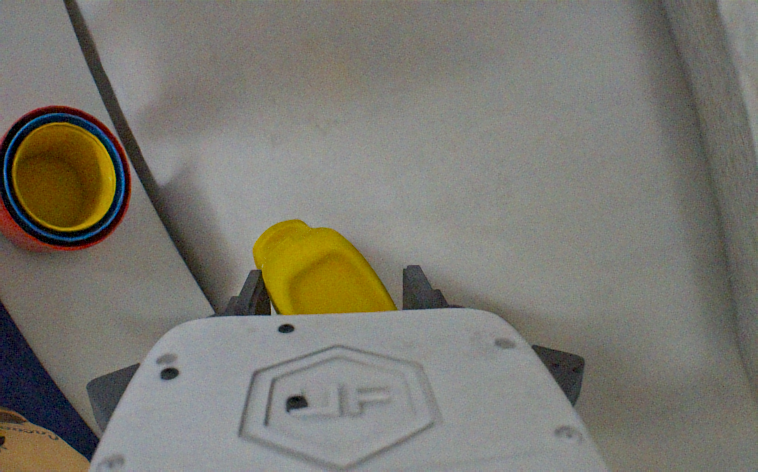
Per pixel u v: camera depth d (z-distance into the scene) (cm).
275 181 31.5
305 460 6.4
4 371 20.2
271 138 30.3
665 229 23.7
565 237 25.9
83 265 28.0
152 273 33.2
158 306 32.7
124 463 5.8
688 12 14.8
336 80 27.1
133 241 32.5
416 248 29.5
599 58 21.9
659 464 30.1
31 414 20.6
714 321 24.5
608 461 31.5
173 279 34.8
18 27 27.0
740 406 25.9
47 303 24.7
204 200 34.9
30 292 23.8
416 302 16.2
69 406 23.1
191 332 10.3
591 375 28.8
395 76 25.8
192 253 38.1
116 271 30.3
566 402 8.4
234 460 6.1
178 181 35.3
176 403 7.5
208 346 9.7
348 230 30.9
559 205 25.3
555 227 25.9
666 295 25.0
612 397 29.0
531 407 8.1
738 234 17.7
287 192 31.5
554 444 7.0
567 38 22.0
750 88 11.4
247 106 30.0
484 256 28.1
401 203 28.7
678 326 25.4
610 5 20.8
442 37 24.1
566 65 22.5
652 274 24.9
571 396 11.8
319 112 28.3
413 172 27.6
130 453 5.9
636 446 30.0
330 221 31.1
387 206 29.1
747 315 19.1
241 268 36.3
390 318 11.8
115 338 28.4
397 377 9.1
